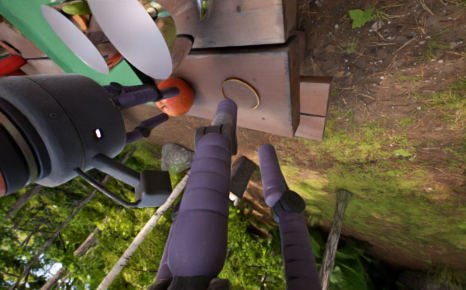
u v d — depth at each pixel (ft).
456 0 1.798
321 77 1.767
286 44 0.596
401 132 3.170
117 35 0.539
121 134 0.508
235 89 0.828
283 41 0.548
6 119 0.331
